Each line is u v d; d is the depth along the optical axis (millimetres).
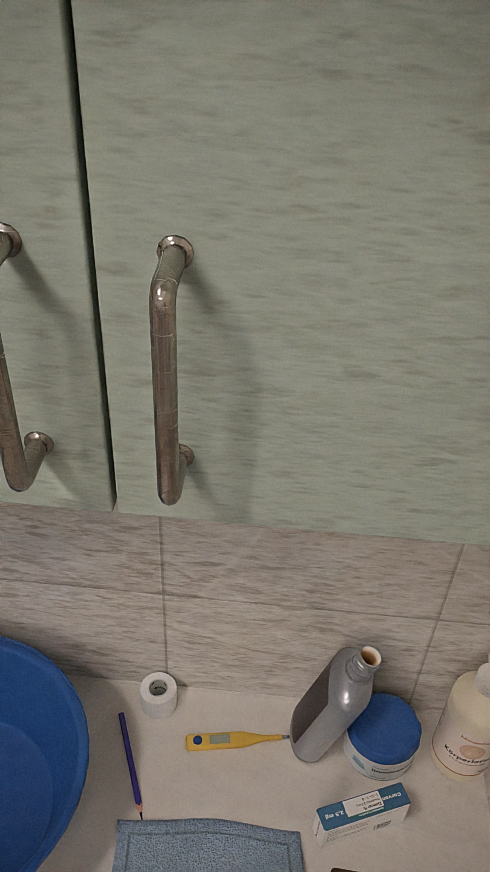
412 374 389
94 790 838
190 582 810
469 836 815
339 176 327
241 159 326
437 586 780
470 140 312
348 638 850
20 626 891
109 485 461
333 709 792
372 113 309
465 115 306
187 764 865
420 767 873
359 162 322
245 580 800
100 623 873
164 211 344
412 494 442
